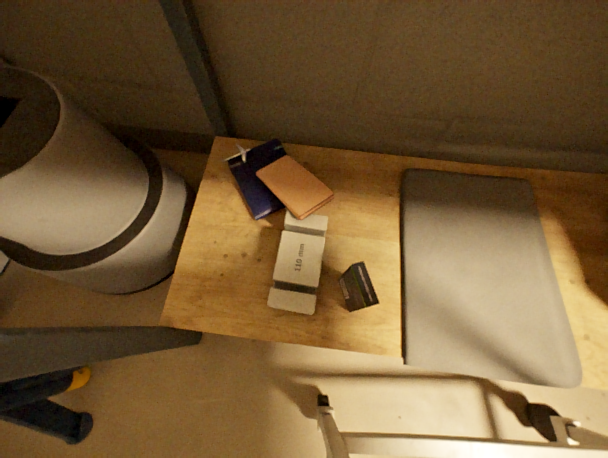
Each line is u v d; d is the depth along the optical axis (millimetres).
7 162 363
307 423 586
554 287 516
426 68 502
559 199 610
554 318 494
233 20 466
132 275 603
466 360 466
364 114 623
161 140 819
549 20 419
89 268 519
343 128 675
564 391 616
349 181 625
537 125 599
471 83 521
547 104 548
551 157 685
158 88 631
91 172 440
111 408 595
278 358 635
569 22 419
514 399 608
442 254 541
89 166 435
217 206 598
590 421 596
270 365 629
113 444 572
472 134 640
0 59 592
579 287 535
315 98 598
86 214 463
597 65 473
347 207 599
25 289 693
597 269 549
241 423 585
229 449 568
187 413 592
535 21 421
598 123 580
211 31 489
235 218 587
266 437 576
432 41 458
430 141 679
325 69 529
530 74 495
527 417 596
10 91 410
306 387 612
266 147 631
